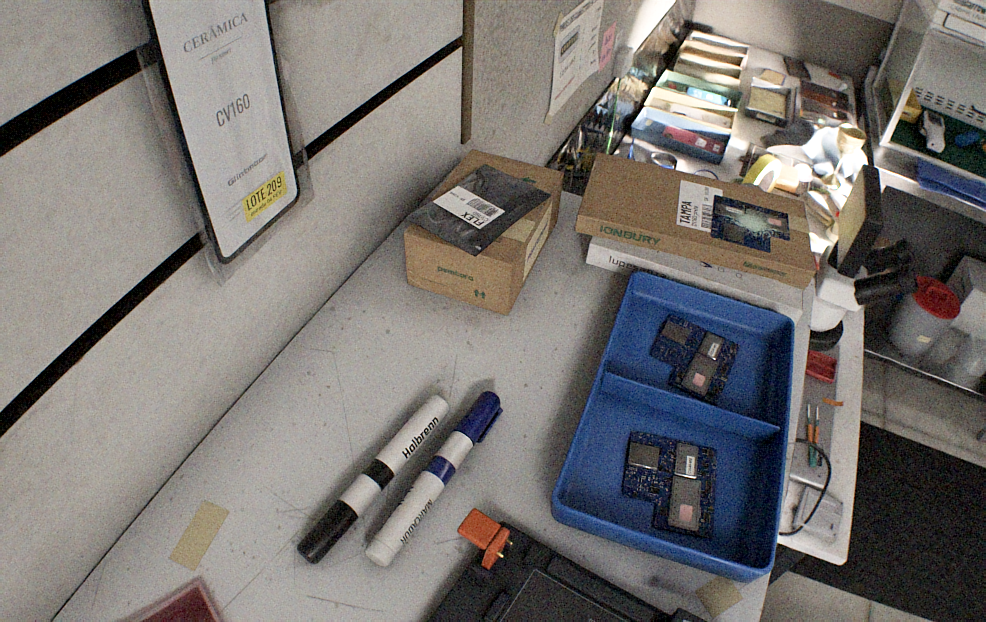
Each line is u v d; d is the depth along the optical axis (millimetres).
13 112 183
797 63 1862
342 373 396
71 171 216
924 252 2094
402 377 396
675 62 1646
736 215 436
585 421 357
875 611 1422
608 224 428
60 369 245
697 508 330
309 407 376
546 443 366
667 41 1600
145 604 280
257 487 335
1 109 178
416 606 293
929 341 1754
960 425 1862
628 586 304
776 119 1510
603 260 471
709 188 462
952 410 1909
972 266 1870
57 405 244
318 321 427
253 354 380
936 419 1881
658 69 1607
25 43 177
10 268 203
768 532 307
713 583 304
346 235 437
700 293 431
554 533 325
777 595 1473
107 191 237
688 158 1375
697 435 368
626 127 1426
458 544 319
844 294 699
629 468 350
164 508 320
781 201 458
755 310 421
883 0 1632
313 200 385
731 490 341
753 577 291
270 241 358
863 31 1727
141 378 292
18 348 217
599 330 431
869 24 1703
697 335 425
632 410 381
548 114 840
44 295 222
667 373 402
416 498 321
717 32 1974
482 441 365
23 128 204
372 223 466
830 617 1420
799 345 428
